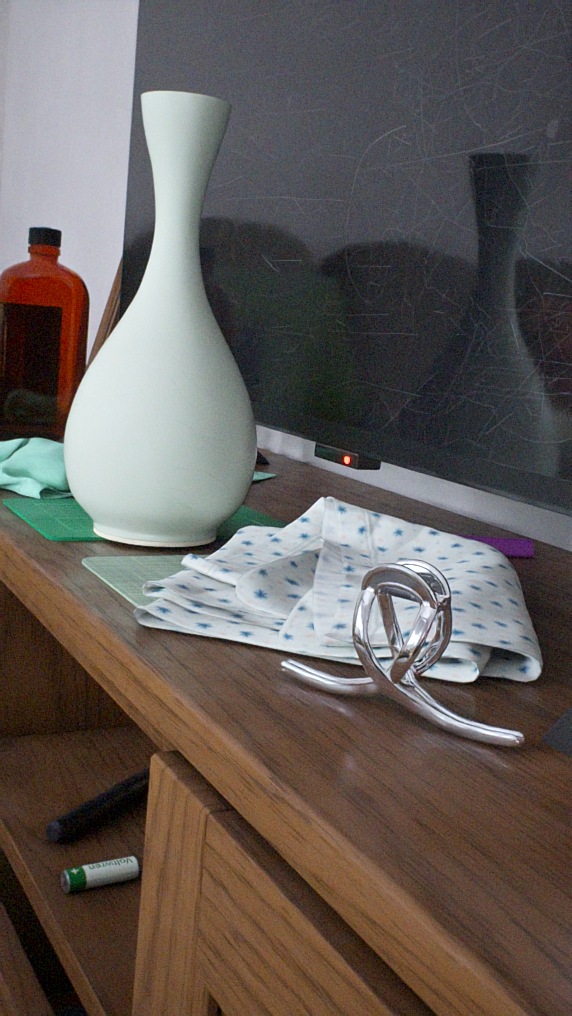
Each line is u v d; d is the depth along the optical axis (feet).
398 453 2.300
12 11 7.959
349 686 1.470
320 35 2.600
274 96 2.807
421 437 2.223
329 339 2.552
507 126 1.993
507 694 1.562
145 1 3.633
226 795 1.306
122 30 5.863
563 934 0.943
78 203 6.526
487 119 2.044
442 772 1.265
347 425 2.479
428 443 2.202
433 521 2.916
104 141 6.112
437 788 1.220
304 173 2.664
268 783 1.217
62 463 2.779
